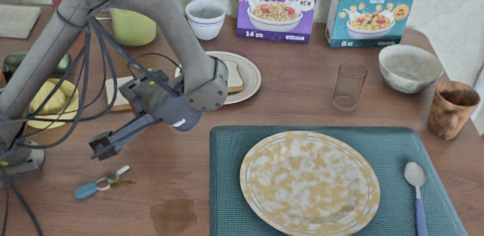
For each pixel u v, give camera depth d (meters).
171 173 0.915
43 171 0.897
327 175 0.929
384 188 0.919
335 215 0.856
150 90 0.855
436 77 1.135
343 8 1.207
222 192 0.886
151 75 0.728
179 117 0.782
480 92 1.576
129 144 0.964
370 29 1.257
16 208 0.832
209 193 0.886
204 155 0.956
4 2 1.364
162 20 0.680
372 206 0.865
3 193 0.854
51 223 0.814
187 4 1.372
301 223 0.830
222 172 0.923
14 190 0.842
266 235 0.823
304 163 0.949
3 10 1.286
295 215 0.851
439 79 1.207
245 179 0.891
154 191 0.880
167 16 0.677
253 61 1.209
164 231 0.818
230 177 0.914
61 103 0.999
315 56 1.245
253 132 1.012
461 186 0.943
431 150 1.013
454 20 1.413
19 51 1.172
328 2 1.372
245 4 1.225
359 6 1.208
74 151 0.940
